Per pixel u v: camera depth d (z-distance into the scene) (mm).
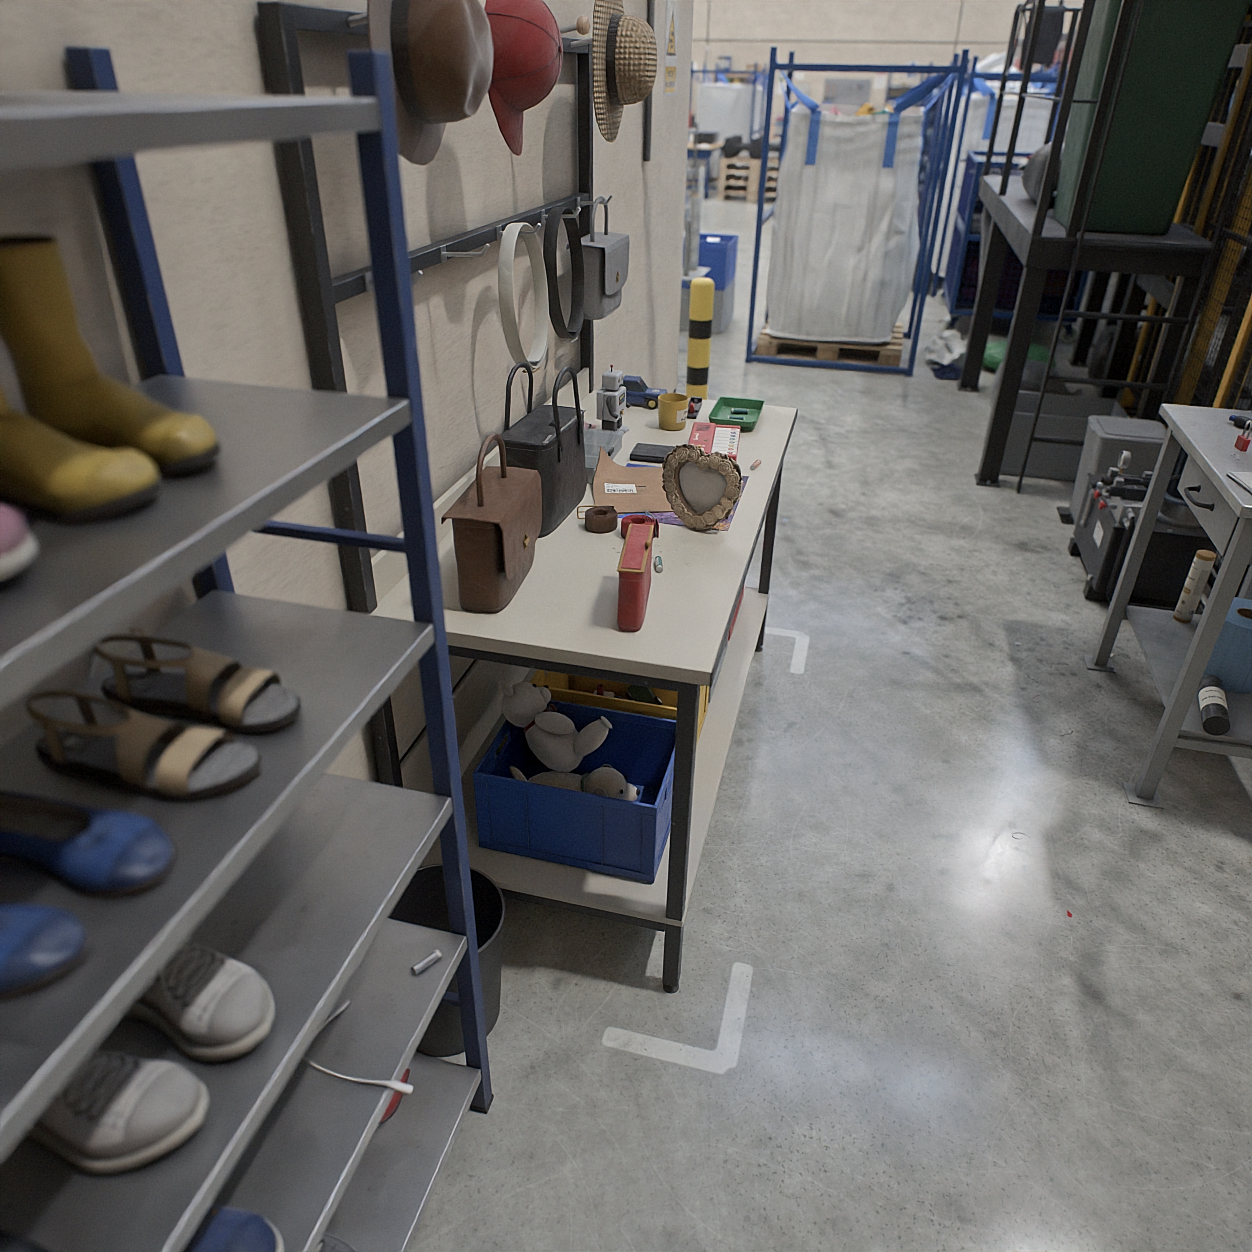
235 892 1199
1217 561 3486
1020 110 5166
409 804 1348
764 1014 1970
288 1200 1158
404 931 1522
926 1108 1795
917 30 19397
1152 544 3363
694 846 2072
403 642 1168
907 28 19423
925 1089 1829
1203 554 2848
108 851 809
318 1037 1353
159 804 905
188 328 1201
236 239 1266
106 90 979
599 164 2790
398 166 956
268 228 1328
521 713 2035
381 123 915
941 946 2132
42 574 679
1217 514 2307
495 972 1839
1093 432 3993
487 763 2001
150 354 1116
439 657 1241
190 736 930
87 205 1022
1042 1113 1790
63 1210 863
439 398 1951
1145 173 3960
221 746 962
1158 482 2816
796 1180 1674
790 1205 1637
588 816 1922
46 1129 896
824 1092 1820
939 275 8505
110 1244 839
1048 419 4518
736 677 2657
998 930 2174
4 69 905
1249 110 3904
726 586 1814
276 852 1262
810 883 2292
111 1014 722
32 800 863
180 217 1159
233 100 769
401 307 1006
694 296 4355
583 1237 1587
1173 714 2429
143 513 774
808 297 6179
